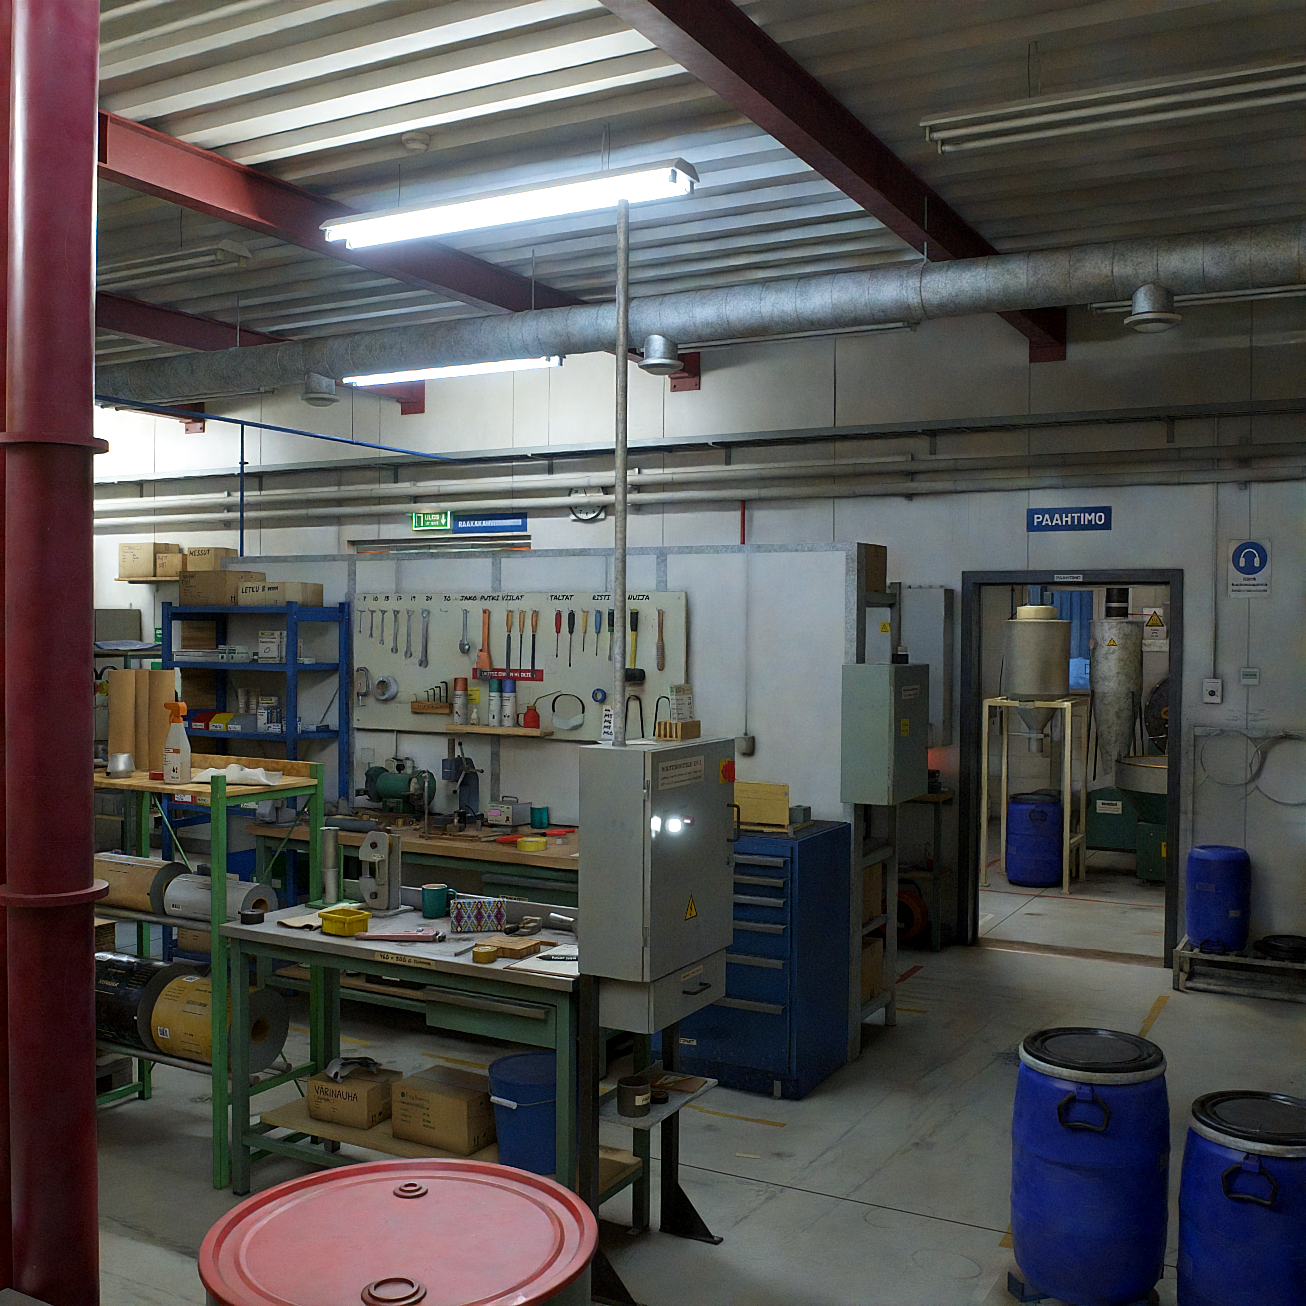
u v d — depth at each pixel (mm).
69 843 1694
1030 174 5361
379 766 6543
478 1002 3760
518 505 9038
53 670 1678
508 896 5572
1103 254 5074
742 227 5996
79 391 1695
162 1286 3648
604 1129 4863
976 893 7841
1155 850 9490
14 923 1684
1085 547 7412
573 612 6202
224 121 4762
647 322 5992
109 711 4785
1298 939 6751
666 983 3609
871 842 6039
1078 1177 3341
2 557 1811
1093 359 7378
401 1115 4161
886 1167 4531
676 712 3841
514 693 6286
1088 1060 3411
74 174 1681
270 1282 1910
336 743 6938
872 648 7799
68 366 1681
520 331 6296
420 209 5026
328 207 5685
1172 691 7196
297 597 6679
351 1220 2118
